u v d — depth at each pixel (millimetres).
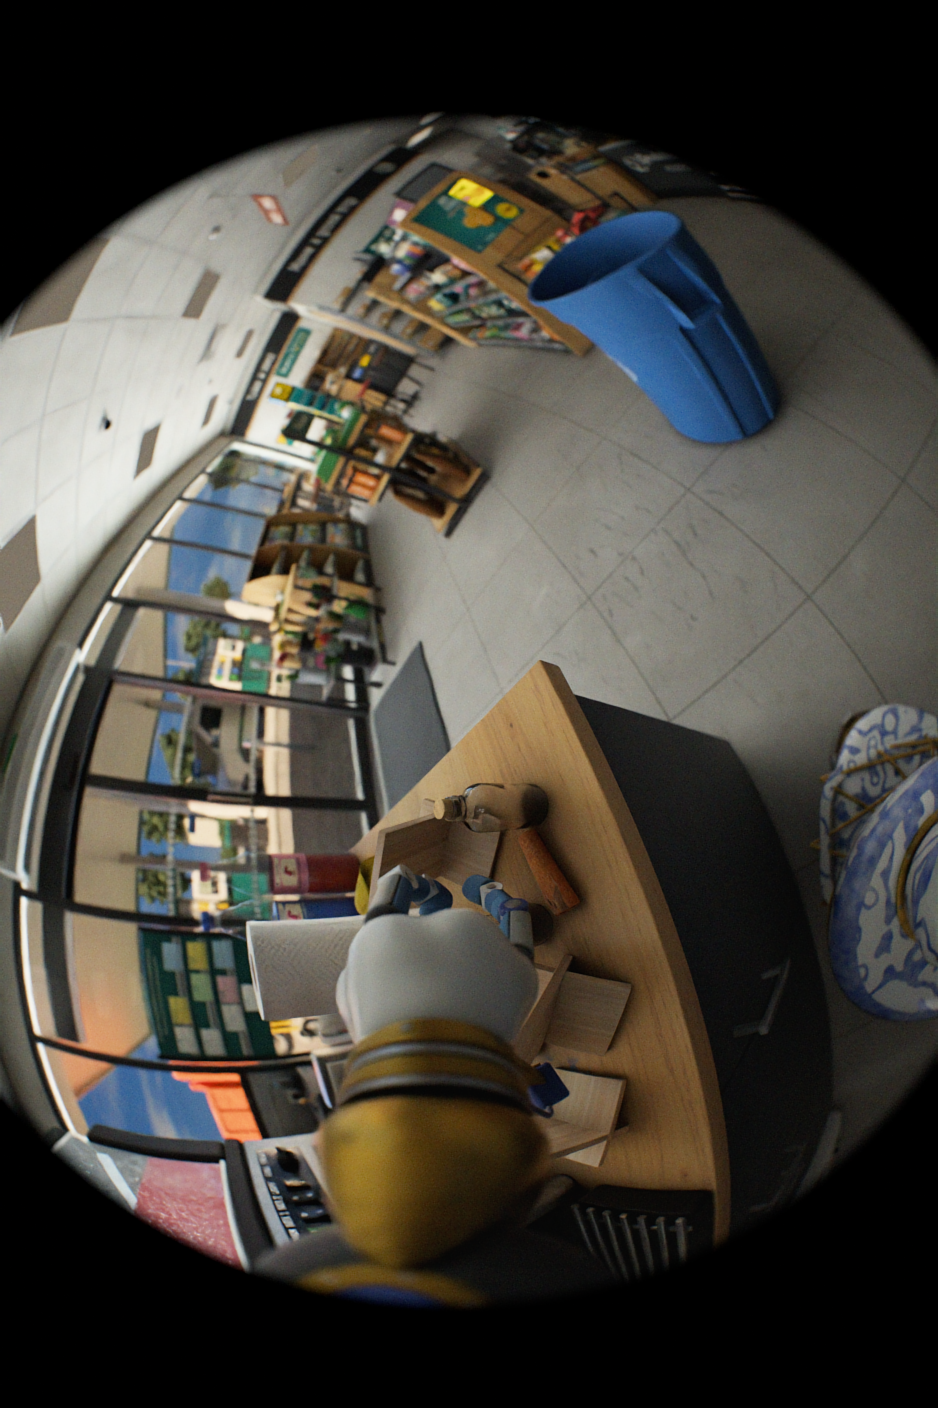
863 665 538
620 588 1252
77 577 1850
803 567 684
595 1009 207
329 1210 92
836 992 385
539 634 1584
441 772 449
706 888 309
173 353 1546
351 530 4015
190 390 2475
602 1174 128
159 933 1248
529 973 127
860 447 407
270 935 306
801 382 502
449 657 2166
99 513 1862
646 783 360
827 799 461
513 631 1729
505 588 1817
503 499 1923
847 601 572
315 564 3605
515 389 1956
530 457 1759
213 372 2792
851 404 362
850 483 487
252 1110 896
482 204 504
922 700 371
